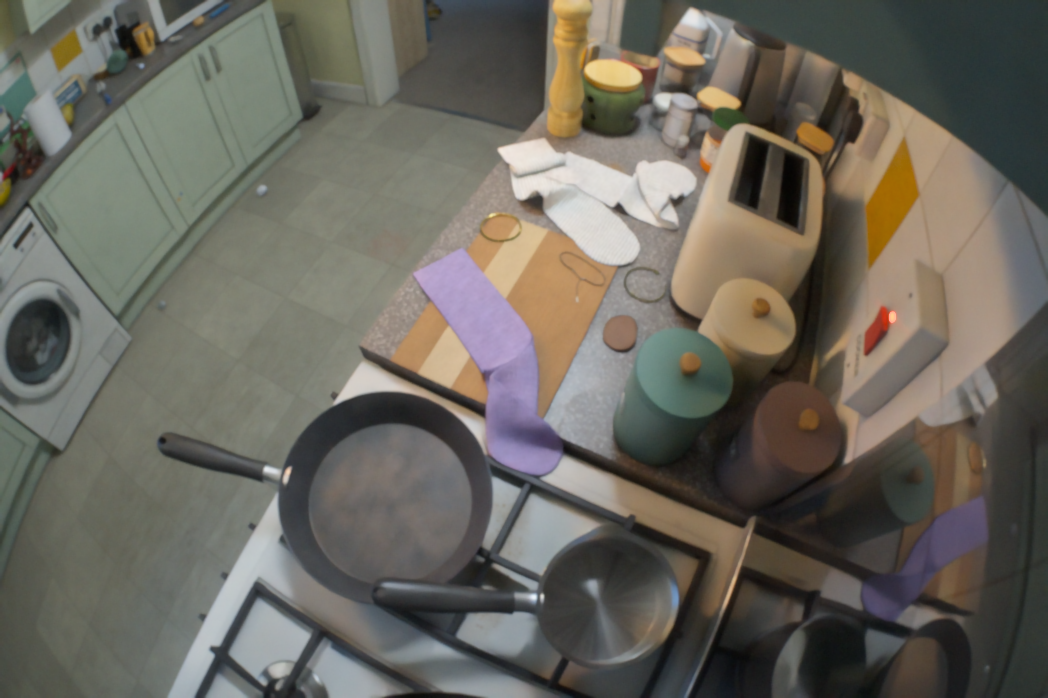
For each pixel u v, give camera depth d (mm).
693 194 840
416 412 598
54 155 1059
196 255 1988
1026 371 198
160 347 1755
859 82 750
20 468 1275
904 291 367
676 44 955
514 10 3149
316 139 2355
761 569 517
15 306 1087
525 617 545
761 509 577
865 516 370
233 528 1429
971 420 255
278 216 2080
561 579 524
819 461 459
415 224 2030
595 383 662
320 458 584
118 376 1689
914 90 146
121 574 1309
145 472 1501
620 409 585
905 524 299
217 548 1393
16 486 1257
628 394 548
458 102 2477
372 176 2186
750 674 429
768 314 545
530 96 2505
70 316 1364
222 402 1643
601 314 714
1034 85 91
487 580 567
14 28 753
